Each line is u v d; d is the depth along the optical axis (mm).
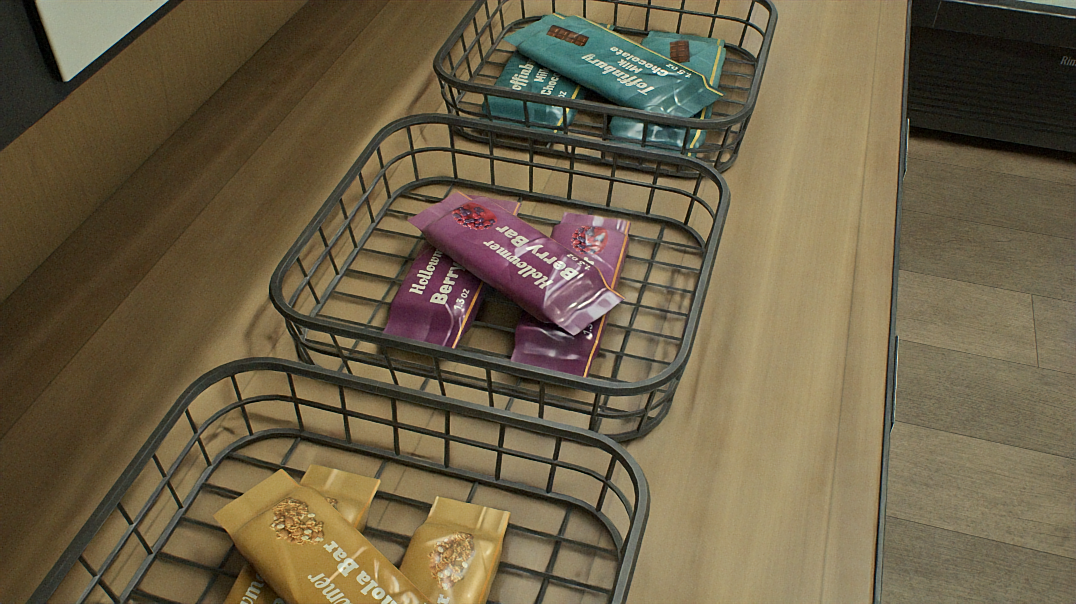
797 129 638
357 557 359
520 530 412
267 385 473
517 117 627
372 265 538
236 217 567
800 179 599
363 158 534
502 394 441
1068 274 1751
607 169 604
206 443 448
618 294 482
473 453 445
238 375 478
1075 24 1777
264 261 539
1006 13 1799
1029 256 1785
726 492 431
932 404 1526
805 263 542
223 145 619
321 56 700
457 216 510
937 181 1949
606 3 763
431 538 386
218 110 648
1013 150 2031
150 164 604
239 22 675
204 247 547
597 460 443
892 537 1350
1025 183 1948
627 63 644
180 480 432
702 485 433
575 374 464
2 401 464
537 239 497
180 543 409
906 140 633
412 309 487
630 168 605
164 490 429
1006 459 1449
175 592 393
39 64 114
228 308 512
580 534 415
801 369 484
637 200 582
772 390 474
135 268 534
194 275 530
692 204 550
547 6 759
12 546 407
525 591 395
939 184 1942
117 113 571
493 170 578
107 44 122
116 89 566
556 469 439
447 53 634
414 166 580
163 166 602
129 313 508
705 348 494
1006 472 1432
